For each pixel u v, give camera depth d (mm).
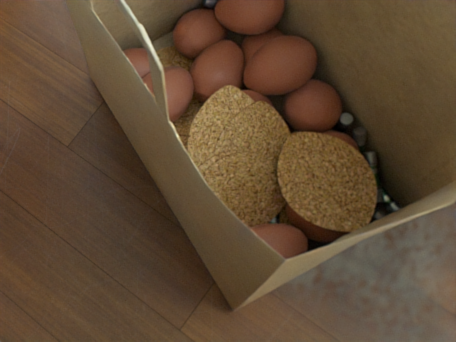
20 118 819
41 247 755
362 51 618
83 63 829
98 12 701
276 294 685
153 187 753
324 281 680
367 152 682
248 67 698
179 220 722
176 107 698
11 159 802
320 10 653
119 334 703
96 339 706
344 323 662
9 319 732
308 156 669
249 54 733
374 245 682
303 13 688
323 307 671
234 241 473
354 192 645
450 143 556
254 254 436
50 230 760
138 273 722
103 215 754
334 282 678
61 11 863
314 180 659
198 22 746
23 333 724
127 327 704
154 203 747
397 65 576
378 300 663
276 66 669
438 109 551
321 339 661
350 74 659
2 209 781
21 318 730
